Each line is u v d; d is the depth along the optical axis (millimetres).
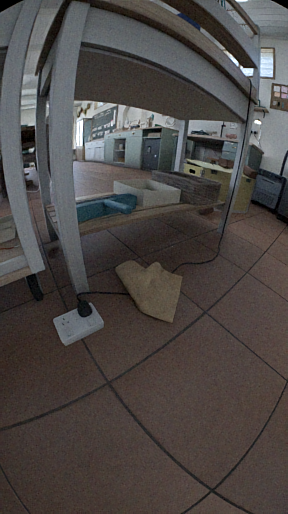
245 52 237
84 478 119
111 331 398
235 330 418
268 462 120
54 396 246
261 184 1665
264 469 109
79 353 338
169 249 729
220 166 1282
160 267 572
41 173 531
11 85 114
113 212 536
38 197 1337
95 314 403
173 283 554
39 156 486
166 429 221
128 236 792
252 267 681
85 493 91
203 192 686
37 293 392
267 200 1696
